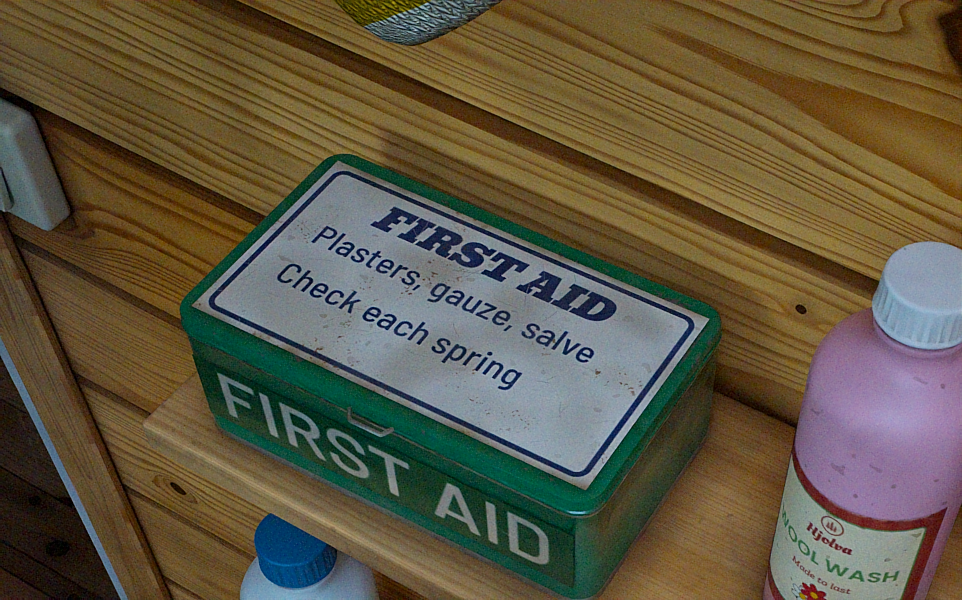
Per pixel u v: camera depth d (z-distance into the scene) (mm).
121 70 780
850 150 556
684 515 659
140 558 1306
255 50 707
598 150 629
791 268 618
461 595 633
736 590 637
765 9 530
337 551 907
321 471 656
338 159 673
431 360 607
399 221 652
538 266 639
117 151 849
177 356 996
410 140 693
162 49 747
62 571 1982
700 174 607
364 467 632
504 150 662
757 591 637
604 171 644
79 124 843
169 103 779
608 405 596
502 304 626
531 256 642
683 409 625
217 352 622
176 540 1259
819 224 592
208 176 810
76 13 765
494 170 676
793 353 657
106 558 1377
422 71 653
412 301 625
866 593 562
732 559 646
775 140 572
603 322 621
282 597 882
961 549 652
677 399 607
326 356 606
